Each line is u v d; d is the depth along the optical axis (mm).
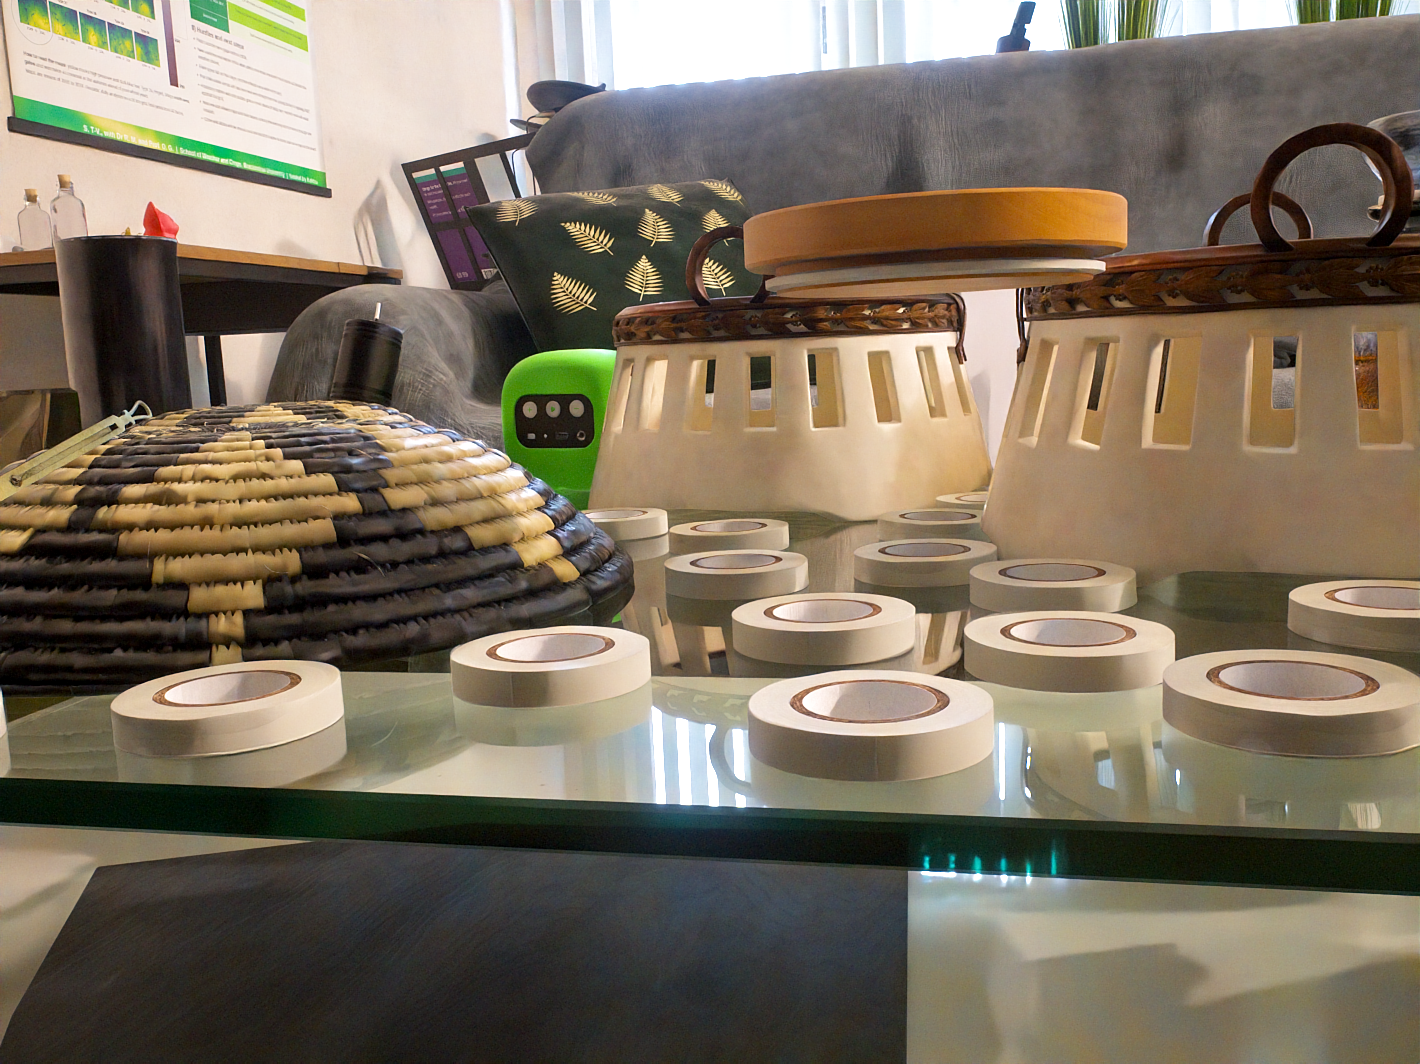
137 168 2014
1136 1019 407
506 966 444
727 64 3574
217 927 486
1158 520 369
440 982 435
